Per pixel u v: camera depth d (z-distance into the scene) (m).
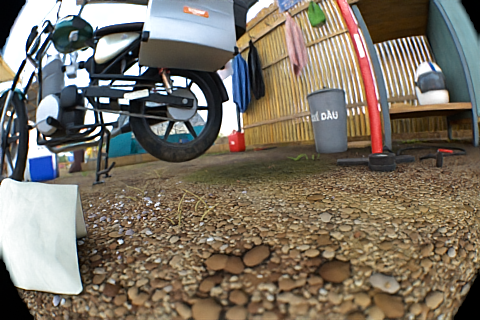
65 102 0.404
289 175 0.412
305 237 0.136
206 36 0.546
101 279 0.071
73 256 0.062
